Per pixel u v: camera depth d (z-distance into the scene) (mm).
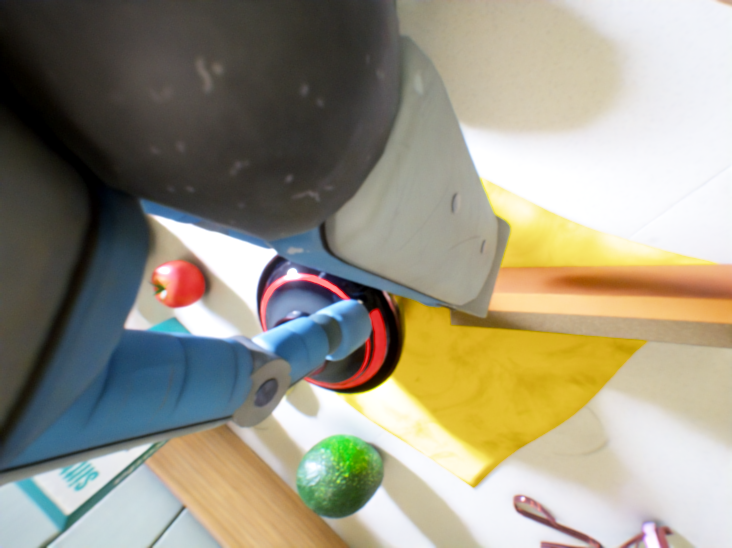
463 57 172
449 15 168
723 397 180
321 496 262
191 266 322
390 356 190
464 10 165
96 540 329
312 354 97
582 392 209
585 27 149
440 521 321
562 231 180
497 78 169
